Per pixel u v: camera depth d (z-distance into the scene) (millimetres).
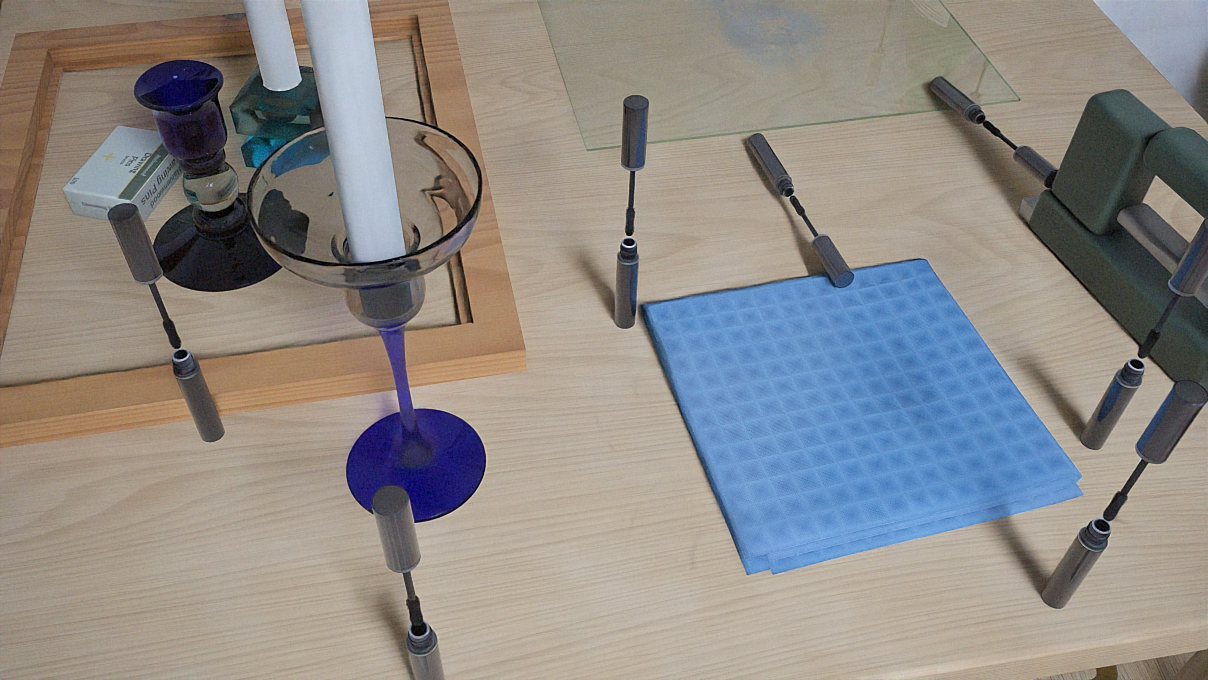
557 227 648
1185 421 379
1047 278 626
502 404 553
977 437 535
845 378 563
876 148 707
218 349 575
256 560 489
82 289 603
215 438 532
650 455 533
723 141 709
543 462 529
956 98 716
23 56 724
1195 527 511
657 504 514
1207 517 515
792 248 639
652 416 550
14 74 709
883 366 569
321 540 496
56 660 454
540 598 479
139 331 583
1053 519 513
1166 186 687
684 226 651
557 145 702
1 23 787
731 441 531
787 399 551
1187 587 489
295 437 536
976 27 812
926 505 508
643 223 652
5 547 490
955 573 492
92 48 737
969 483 517
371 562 489
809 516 502
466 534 500
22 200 642
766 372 563
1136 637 473
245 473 521
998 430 536
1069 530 509
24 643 459
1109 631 473
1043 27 814
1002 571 493
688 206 663
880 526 501
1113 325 601
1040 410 558
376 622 469
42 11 799
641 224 651
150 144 659
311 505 509
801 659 461
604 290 612
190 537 496
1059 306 611
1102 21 822
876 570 492
